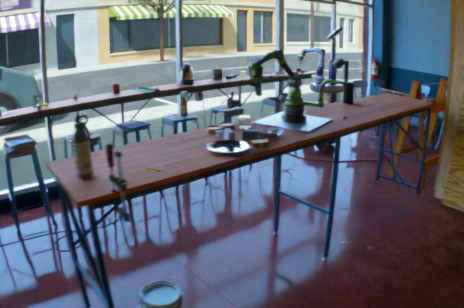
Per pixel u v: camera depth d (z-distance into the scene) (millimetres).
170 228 3449
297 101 2670
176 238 3282
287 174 4697
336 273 2746
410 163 4998
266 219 3614
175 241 3234
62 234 3254
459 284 2416
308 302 2442
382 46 7095
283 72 5517
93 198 1554
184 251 3086
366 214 3640
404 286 2504
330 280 2667
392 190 4161
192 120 4387
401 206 3764
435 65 6528
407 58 6990
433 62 6548
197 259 2976
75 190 1623
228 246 3165
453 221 3363
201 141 2323
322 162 5088
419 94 4046
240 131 2532
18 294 2358
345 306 2369
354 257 2937
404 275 2634
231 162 2005
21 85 6703
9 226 3309
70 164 1942
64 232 3292
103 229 3388
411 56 6906
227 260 2965
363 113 3072
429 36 6475
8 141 3069
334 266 2836
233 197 4088
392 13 6992
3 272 2586
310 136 2417
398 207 3746
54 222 3378
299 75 5494
